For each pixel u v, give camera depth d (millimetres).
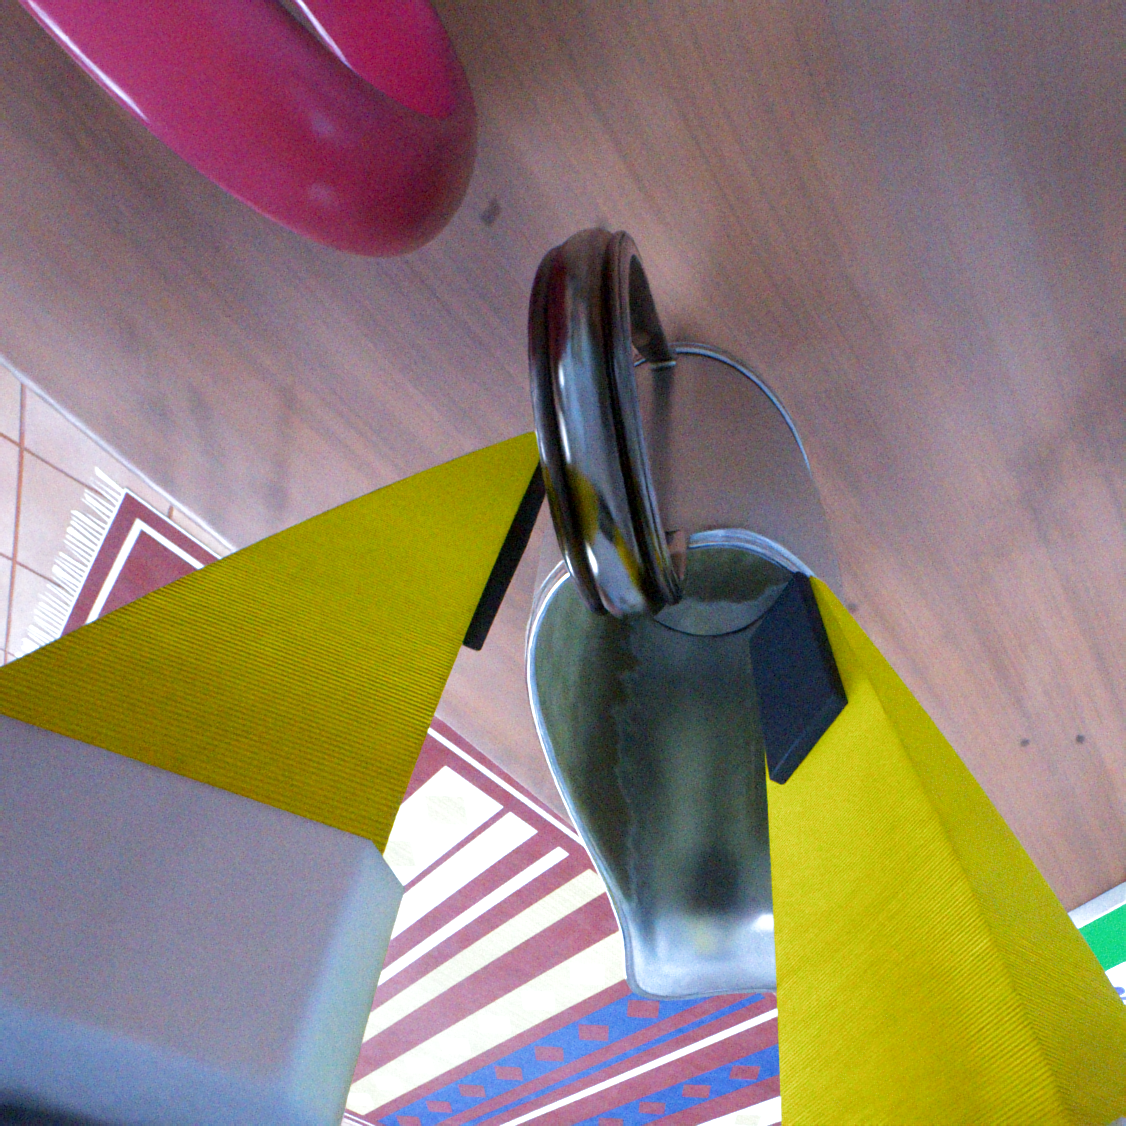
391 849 1653
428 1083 2498
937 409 146
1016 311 130
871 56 106
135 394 143
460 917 1834
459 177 84
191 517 166
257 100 62
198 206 121
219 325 134
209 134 63
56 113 114
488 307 133
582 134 113
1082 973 57
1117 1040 53
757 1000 2078
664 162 115
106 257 126
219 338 136
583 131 113
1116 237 121
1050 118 110
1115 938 273
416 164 75
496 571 69
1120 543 166
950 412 146
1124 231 120
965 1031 53
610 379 61
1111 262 123
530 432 85
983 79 108
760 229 122
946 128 111
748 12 103
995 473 156
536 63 107
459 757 1452
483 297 131
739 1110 2585
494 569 69
